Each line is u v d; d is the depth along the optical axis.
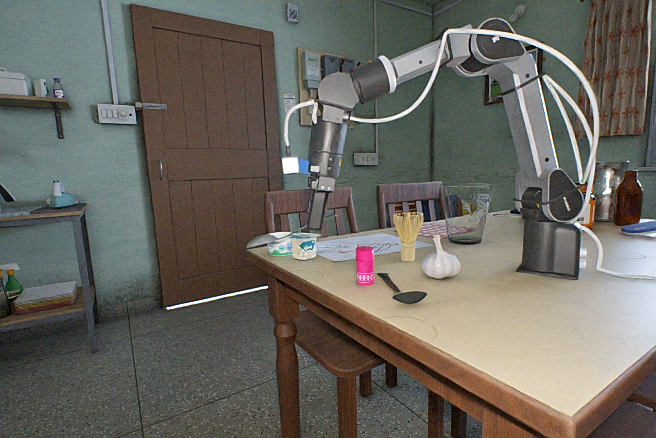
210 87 2.497
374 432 1.246
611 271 0.569
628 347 0.351
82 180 2.181
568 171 2.711
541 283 0.550
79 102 2.133
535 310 0.448
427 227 1.076
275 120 2.778
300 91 2.897
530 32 2.838
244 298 2.653
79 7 2.086
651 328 0.389
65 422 1.354
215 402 1.443
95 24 2.135
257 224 2.797
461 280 0.578
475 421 1.283
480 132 3.312
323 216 0.567
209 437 1.250
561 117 2.712
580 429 0.260
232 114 2.600
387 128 3.469
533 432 0.322
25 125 2.011
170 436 1.261
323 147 0.548
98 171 2.221
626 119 2.329
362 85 0.533
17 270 2.058
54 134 2.085
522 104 0.558
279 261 0.747
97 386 1.584
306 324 1.144
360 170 3.344
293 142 2.933
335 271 0.657
